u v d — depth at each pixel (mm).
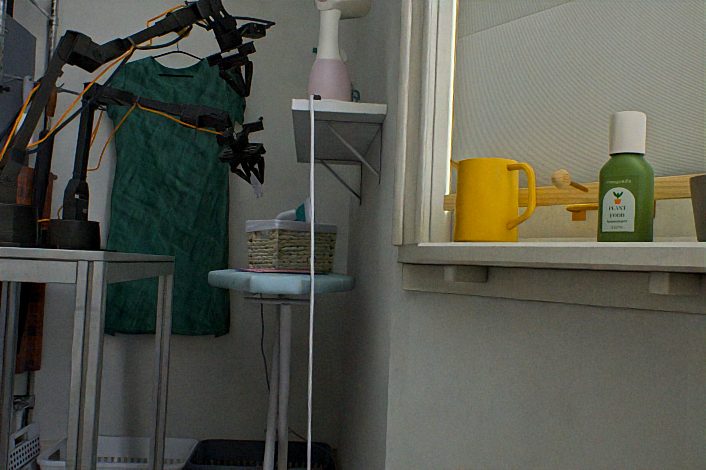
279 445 1794
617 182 767
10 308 2021
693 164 795
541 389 917
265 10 2594
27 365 2263
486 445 987
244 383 2531
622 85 875
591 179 902
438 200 1119
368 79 1934
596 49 908
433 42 1119
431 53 1116
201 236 2466
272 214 2563
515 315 959
